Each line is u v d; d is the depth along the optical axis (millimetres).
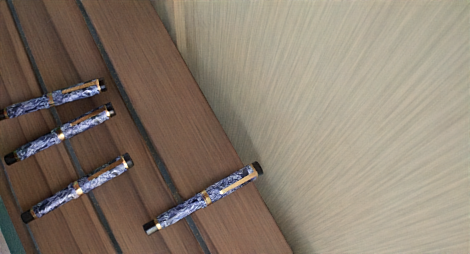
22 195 501
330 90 299
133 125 529
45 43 554
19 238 487
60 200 488
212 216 503
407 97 222
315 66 303
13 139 518
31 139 519
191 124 531
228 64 487
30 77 540
